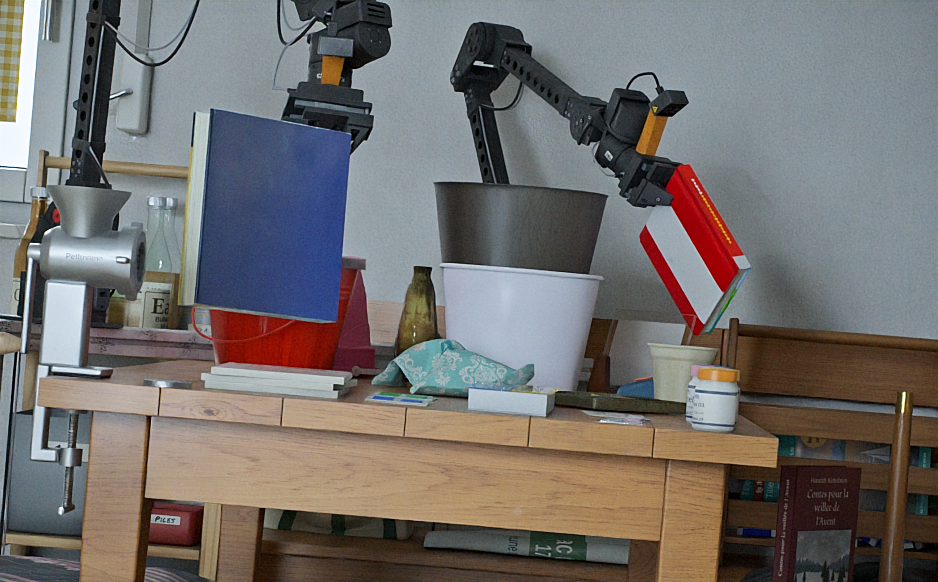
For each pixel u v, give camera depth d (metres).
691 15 4.169
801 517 3.146
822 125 4.158
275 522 3.894
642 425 2.510
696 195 3.421
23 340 2.599
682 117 4.169
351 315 3.237
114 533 2.548
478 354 2.906
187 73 4.207
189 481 2.553
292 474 2.548
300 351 3.006
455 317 3.072
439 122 4.188
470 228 3.423
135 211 4.210
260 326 2.992
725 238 3.380
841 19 4.158
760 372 4.105
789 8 4.162
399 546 3.774
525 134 4.181
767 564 3.958
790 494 3.138
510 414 2.518
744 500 3.852
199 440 2.552
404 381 2.997
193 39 4.207
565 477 2.535
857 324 4.154
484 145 3.900
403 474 2.543
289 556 3.744
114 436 2.548
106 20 3.302
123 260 2.553
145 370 2.912
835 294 4.156
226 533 3.585
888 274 4.152
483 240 3.416
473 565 3.699
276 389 2.564
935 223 4.149
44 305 2.593
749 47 4.164
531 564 3.696
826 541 3.193
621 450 2.475
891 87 4.153
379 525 3.898
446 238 3.457
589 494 2.534
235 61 4.204
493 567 3.698
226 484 2.551
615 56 4.175
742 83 4.165
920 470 3.838
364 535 3.882
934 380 4.092
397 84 4.191
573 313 3.054
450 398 2.809
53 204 3.315
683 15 4.170
